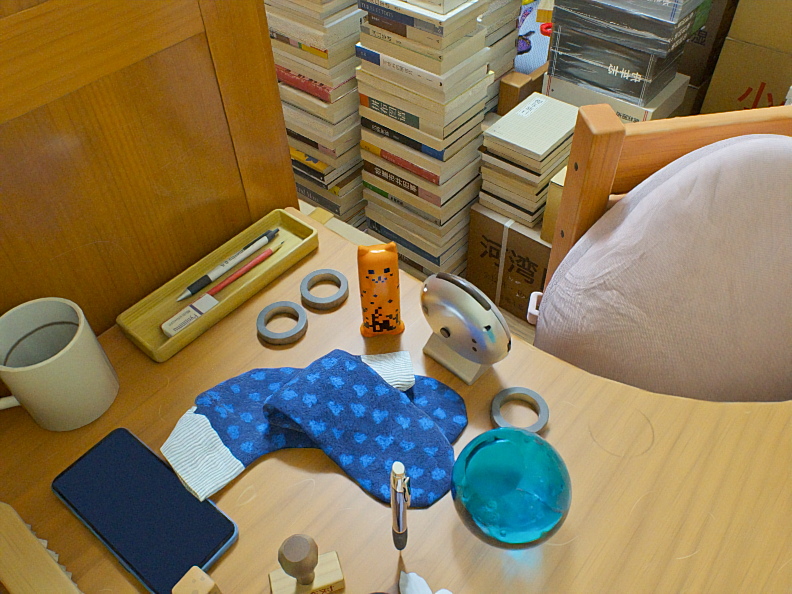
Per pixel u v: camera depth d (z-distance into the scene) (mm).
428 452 547
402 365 589
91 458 557
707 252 638
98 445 566
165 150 639
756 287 650
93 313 663
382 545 508
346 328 659
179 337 634
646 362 686
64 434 584
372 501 533
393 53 1312
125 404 604
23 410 603
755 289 651
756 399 715
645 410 584
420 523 519
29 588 452
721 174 618
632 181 707
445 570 494
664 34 1294
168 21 576
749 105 1458
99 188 602
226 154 701
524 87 1607
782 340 684
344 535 514
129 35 555
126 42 556
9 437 584
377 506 530
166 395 610
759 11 1341
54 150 553
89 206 603
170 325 647
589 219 717
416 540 510
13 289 583
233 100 672
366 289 599
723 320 662
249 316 674
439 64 1248
